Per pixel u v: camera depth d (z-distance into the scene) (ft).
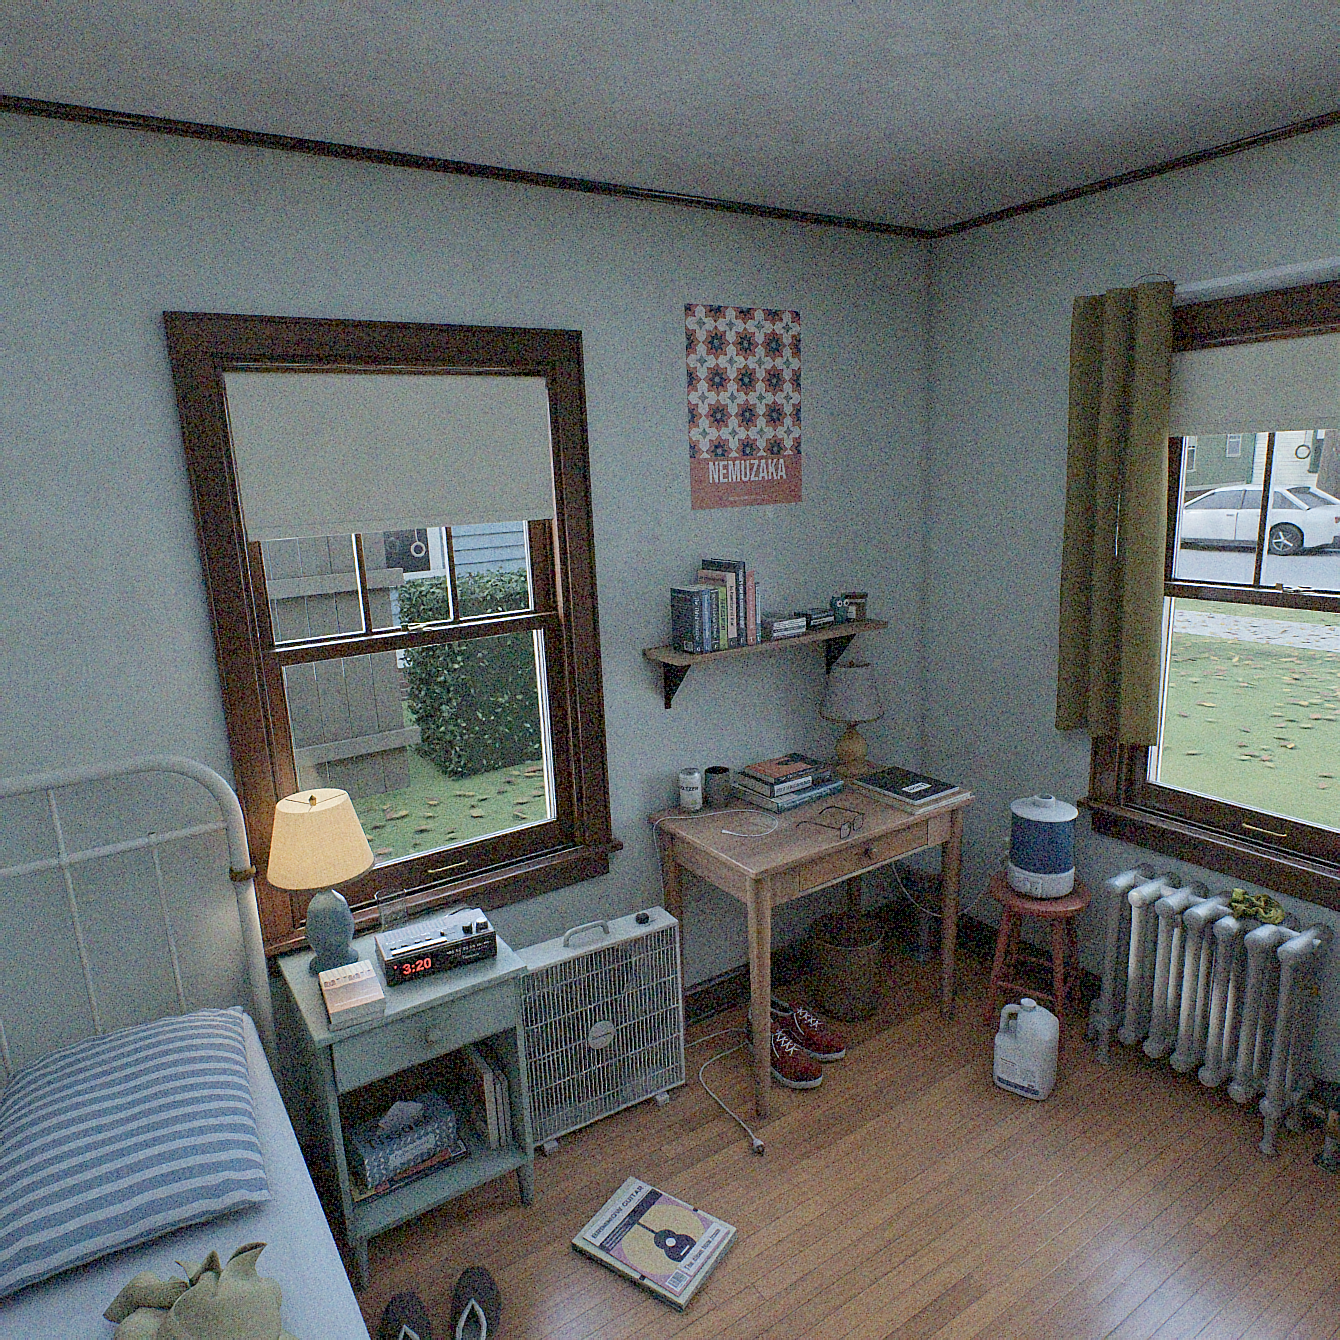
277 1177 4.980
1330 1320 6.058
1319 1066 7.751
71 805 6.187
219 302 6.183
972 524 9.841
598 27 4.852
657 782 8.881
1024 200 8.601
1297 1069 7.440
